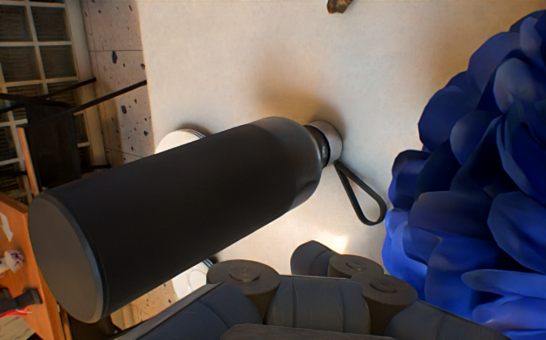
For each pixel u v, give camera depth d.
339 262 0.130
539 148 0.138
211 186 0.230
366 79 0.352
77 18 2.219
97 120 2.413
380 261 0.393
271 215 0.280
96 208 0.184
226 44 0.444
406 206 0.209
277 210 0.283
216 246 0.239
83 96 2.318
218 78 0.465
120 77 2.164
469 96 0.178
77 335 2.173
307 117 0.402
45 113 1.908
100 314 0.186
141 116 2.137
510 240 0.121
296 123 0.320
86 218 0.178
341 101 0.373
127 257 0.185
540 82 0.145
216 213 0.229
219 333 0.070
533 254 0.121
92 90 2.357
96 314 0.186
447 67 0.308
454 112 0.180
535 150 0.135
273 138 0.288
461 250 0.146
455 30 0.298
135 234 0.189
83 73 2.296
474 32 0.290
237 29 0.428
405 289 0.093
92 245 0.174
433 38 0.309
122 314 2.801
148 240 0.194
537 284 0.120
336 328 0.084
